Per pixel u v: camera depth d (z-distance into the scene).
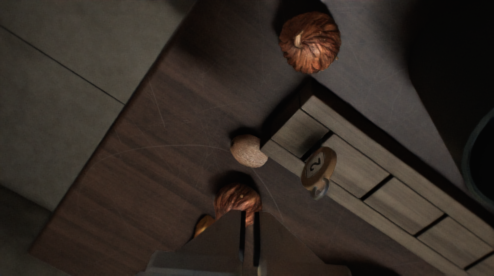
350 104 0.269
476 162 0.209
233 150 0.276
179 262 0.129
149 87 0.274
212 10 0.244
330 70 0.258
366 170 0.268
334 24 0.223
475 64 0.182
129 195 0.326
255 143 0.274
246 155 0.272
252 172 0.304
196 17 0.247
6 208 1.544
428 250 0.301
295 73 0.260
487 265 0.304
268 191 0.312
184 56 0.261
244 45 0.254
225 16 0.245
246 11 0.243
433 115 0.208
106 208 0.335
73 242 0.360
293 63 0.230
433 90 0.207
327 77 0.260
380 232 0.325
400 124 0.273
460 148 0.173
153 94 0.277
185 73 0.267
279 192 0.312
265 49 0.254
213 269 0.126
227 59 0.259
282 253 0.146
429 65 0.217
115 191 0.325
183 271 0.125
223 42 0.254
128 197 0.327
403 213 0.285
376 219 0.289
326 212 0.319
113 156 0.307
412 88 0.259
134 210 0.334
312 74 0.260
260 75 0.263
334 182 0.276
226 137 0.290
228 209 0.287
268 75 0.263
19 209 1.572
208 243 0.149
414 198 0.277
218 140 0.292
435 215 0.283
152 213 0.334
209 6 0.243
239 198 0.287
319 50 0.219
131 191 0.323
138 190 0.322
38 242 0.364
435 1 0.231
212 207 0.325
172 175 0.312
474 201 0.300
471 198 0.300
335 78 0.260
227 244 0.150
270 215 0.183
